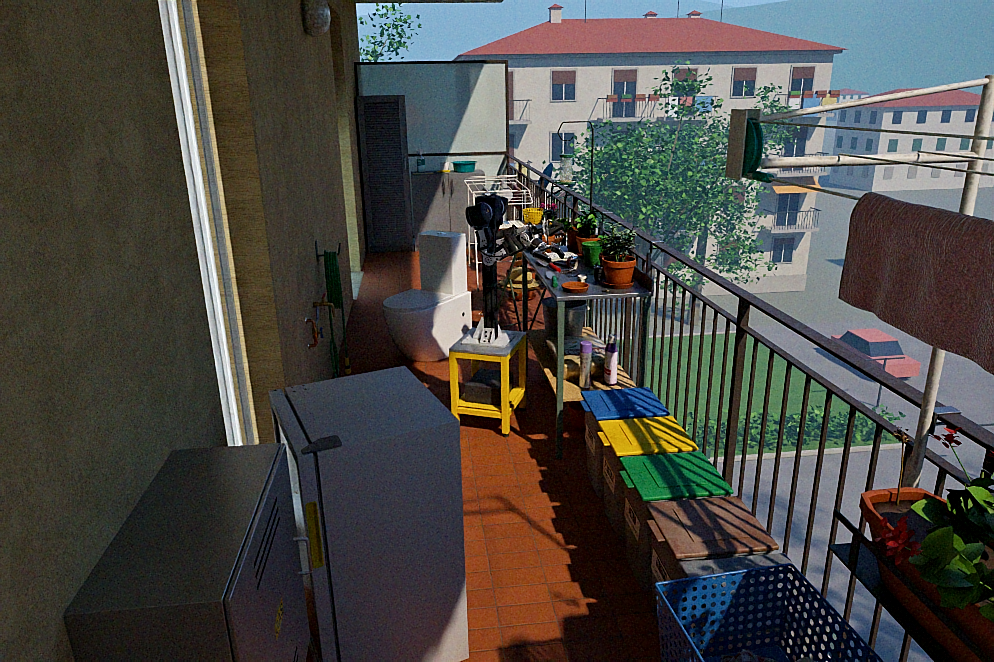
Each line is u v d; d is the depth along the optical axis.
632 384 3.546
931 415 1.513
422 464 1.957
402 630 2.091
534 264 3.822
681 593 1.599
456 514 2.057
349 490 1.880
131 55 1.540
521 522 2.970
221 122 2.665
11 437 1.020
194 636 1.172
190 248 1.868
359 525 1.924
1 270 1.018
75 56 1.280
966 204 1.370
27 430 1.061
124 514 1.380
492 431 3.778
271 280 2.877
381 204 7.970
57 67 1.212
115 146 1.432
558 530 2.911
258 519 1.381
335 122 5.619
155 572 1.227
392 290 6.566
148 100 1.626
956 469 1.509
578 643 2.311
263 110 2.892
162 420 1.604
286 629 1.578
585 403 3.119
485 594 2.546
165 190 1.705
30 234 1.099
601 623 2.396
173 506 1.426
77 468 1.206
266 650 1.386
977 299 0.740
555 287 3.360
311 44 4.457
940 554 1.092
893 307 0.861
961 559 1.087
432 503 2.009
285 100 3.416
